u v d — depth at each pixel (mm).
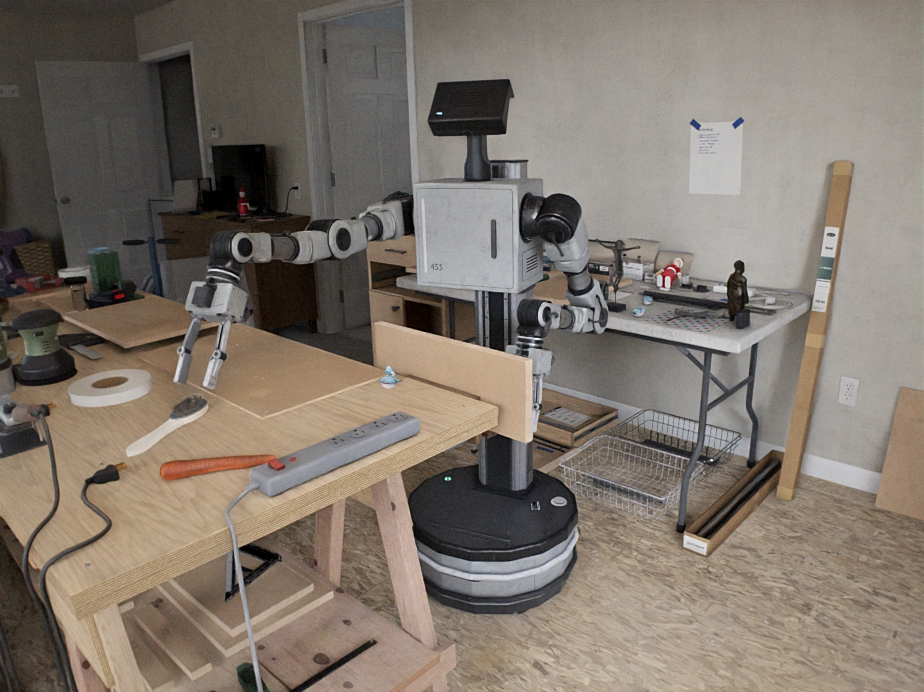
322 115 4494
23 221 5589
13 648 1867
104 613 1021
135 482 1038
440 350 1398
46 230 5735
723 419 2958
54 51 5512
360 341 4687
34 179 5592
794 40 2417
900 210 2310
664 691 1697
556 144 3226
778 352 2726
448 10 3481
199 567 1665
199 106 5421
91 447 1159
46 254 5441
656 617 1970
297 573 1639
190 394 1394
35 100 5482
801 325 2639
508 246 1721
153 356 1627
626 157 2995
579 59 3039
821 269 2427
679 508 2365
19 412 1048
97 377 1440
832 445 2654
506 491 2161
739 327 2138
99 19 5717
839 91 2356
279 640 1468
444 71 3594
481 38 3380
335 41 4426
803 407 2488
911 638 1812
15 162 5462
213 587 1588
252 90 4860
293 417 1270
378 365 1552
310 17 4220
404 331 1463
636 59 2855
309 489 1011
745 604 2002
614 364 3285
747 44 2534
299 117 4546
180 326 1755
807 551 2238
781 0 2413
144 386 1398
